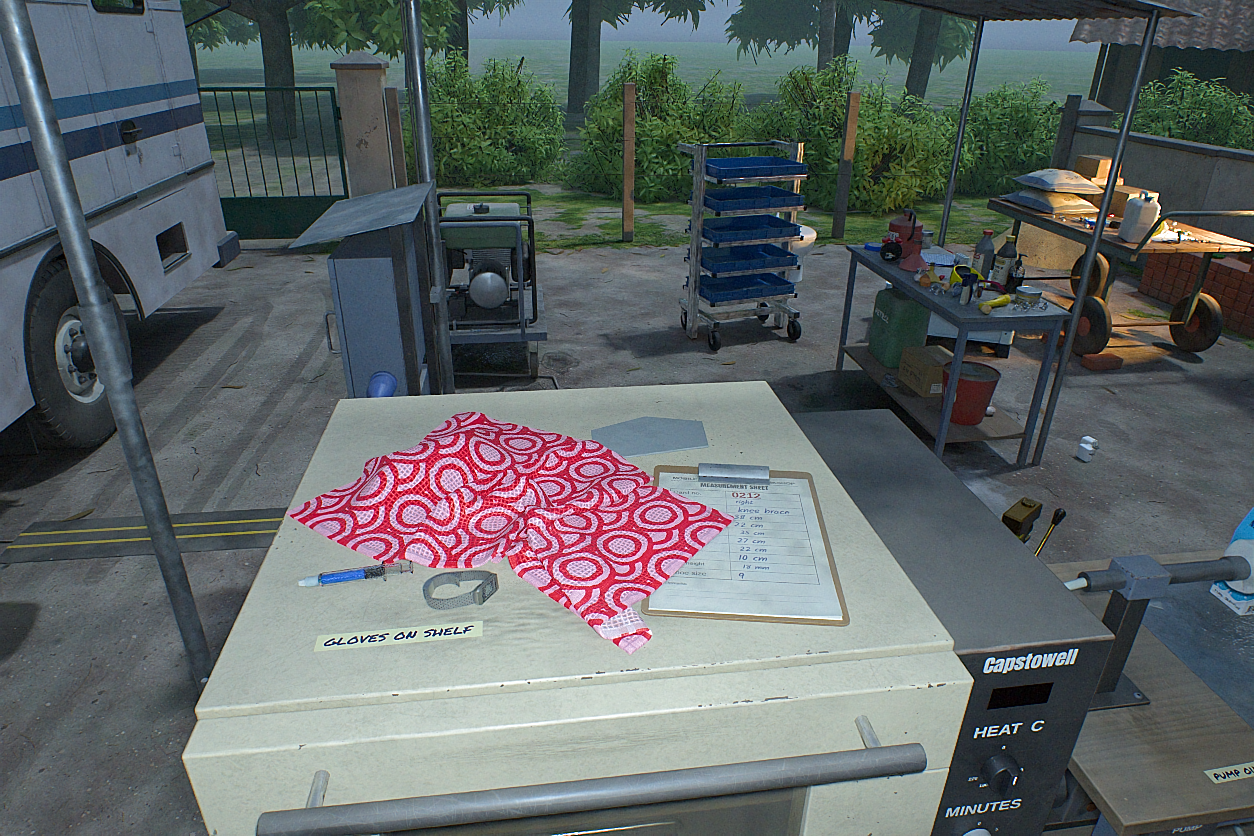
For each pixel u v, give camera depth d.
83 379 3.534
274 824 0.657
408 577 0.907
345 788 0.726
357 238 2.138
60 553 2.906
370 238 2.140
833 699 0.764
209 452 3.634
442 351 2.628
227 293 5.838
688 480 1.103
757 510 1.036
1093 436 3.914
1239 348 5.099
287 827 0.657
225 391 4.252
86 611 2.625
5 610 2.620
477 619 0.843
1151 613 1.594
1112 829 1.213
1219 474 3.583
